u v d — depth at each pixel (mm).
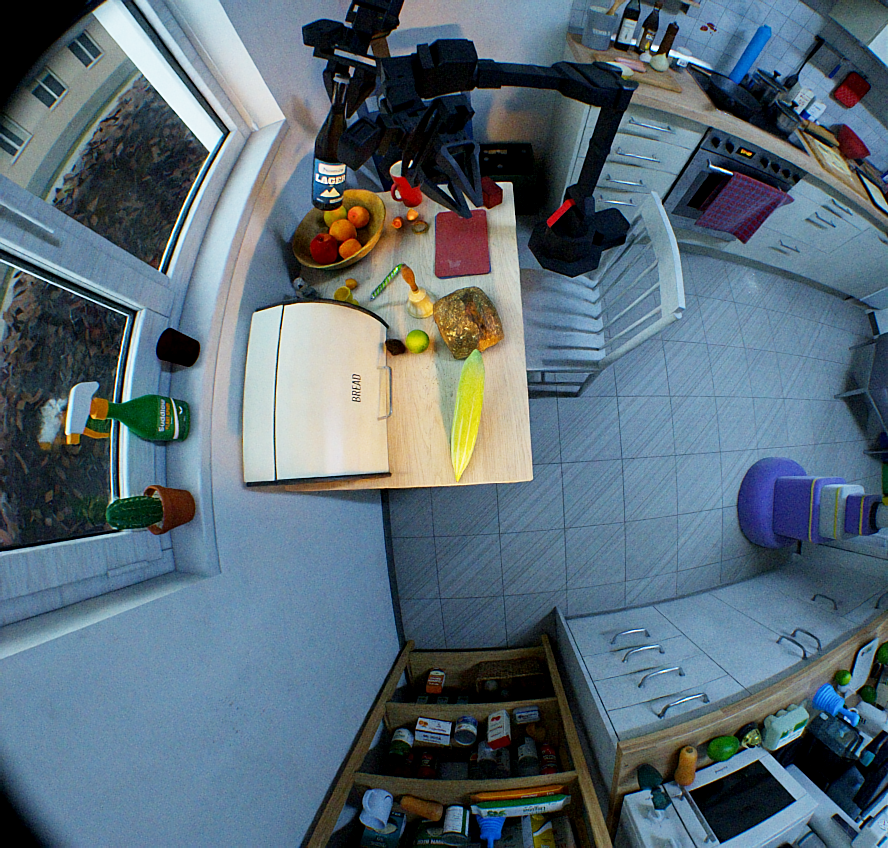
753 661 716
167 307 336
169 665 238
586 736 781
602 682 797
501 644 1356
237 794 235
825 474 1538
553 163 1161
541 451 1411
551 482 1407
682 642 930
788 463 1321
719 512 1461
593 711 724
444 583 1353
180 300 376
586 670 869
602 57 551
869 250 965
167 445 376
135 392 291
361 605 968
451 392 657
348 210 623
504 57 710
